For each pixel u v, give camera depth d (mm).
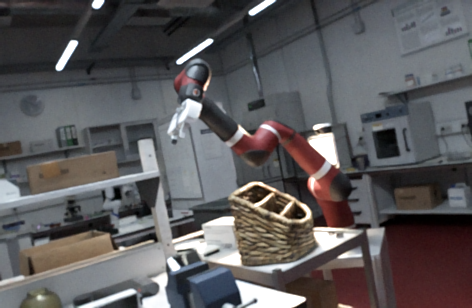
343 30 5202
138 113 6547
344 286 3113
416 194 4155
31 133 5542
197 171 3831
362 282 3112
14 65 5168
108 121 6236
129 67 6514
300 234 1329
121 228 3685
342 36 5234
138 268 1247
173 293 806
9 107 5393
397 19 4527
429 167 3772
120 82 6414
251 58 6460
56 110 5780
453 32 4016
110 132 6214
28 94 5562
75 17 5726
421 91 4458
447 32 4070
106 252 1421
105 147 6143
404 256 3493
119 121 6343
